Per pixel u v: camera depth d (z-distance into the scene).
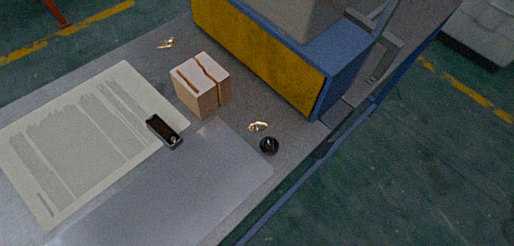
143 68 0.769
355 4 0.994
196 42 0.835
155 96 0.727
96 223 0.563
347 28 0.627
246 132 0.701
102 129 0.667
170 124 0.691
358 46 0.602
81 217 0.570
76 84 0.724
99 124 0.673
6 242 0.536
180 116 0.705
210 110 0.703
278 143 0.678
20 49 1.814
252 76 0.791
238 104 0.740
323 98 0.634
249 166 0.654
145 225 0.570
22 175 0.598
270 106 0.747
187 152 0.656
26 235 0.545
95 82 0.731
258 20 0.615
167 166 0.635
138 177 0.617
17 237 0.542
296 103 0.715
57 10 1.854
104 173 0.617
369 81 0.815
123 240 0.553
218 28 0.769
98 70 0.752
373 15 0.945
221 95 0.692
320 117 0.743
